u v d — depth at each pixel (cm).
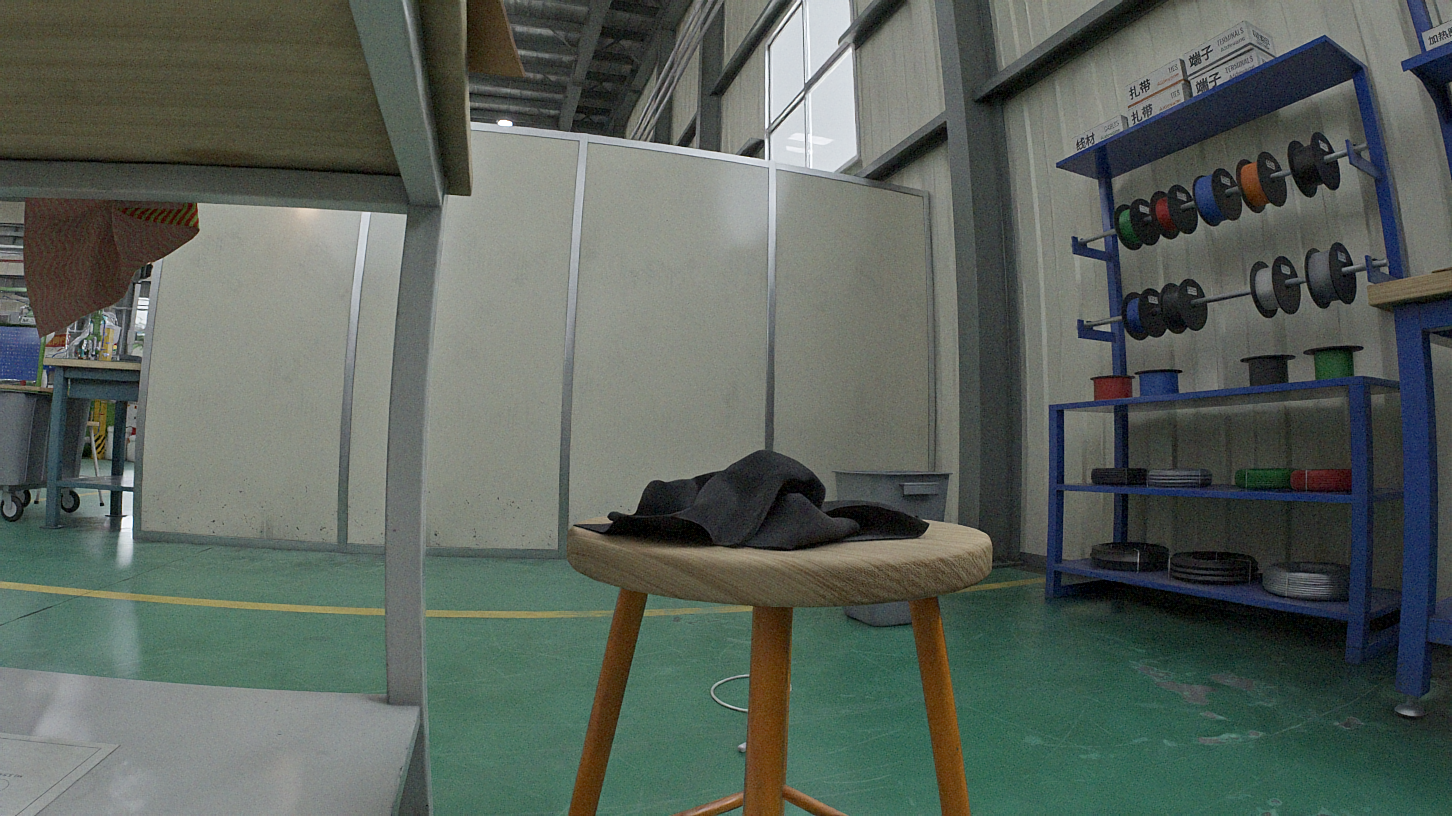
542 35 1192.6
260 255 267.5
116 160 59.8
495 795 85.2
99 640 119.3
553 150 312.9
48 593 145.0
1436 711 87.9
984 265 304.4
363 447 275.8
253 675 117.4
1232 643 146.7
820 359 345.5
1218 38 174.1
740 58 699.8
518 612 194.4
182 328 254.1
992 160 313.0
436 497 283.7
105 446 734.9
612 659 48.3
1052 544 220.4
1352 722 91.0
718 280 332.5
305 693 63.6
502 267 301.2
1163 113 191.4
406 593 66.0
